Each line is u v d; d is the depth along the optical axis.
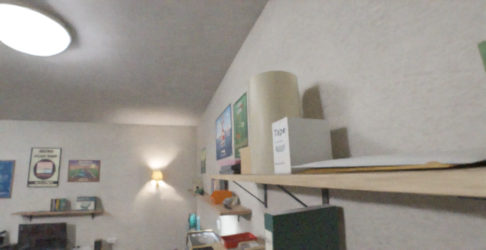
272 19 0.995
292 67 0.822
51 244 2.696
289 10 0.842
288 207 0.823
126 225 3.218
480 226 0.277
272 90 0.609
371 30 0.473
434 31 0.343
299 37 0.774
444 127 0.330
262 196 1.063
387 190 0.186
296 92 0.634
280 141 0.512
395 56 0.418
